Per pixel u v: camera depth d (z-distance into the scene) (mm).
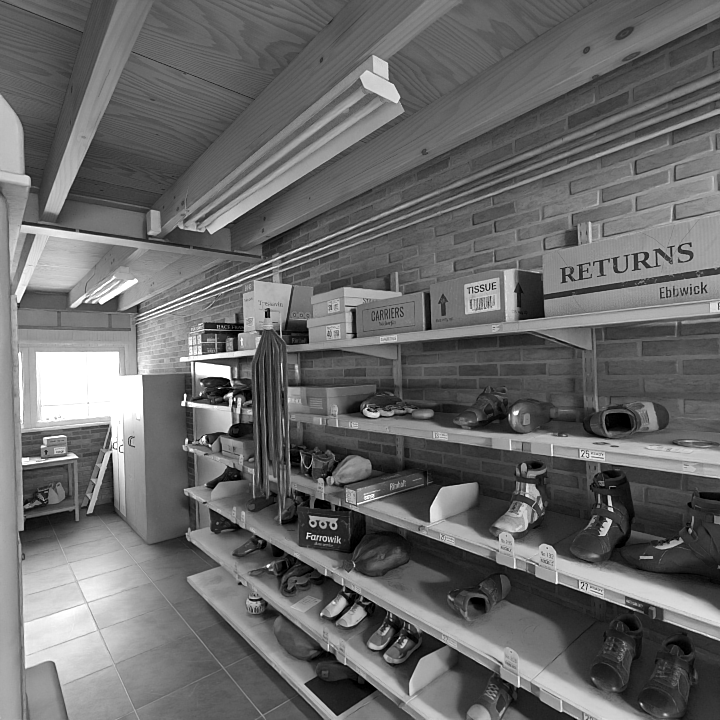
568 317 1225
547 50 1489
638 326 1536
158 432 4823
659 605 1074
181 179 2486
